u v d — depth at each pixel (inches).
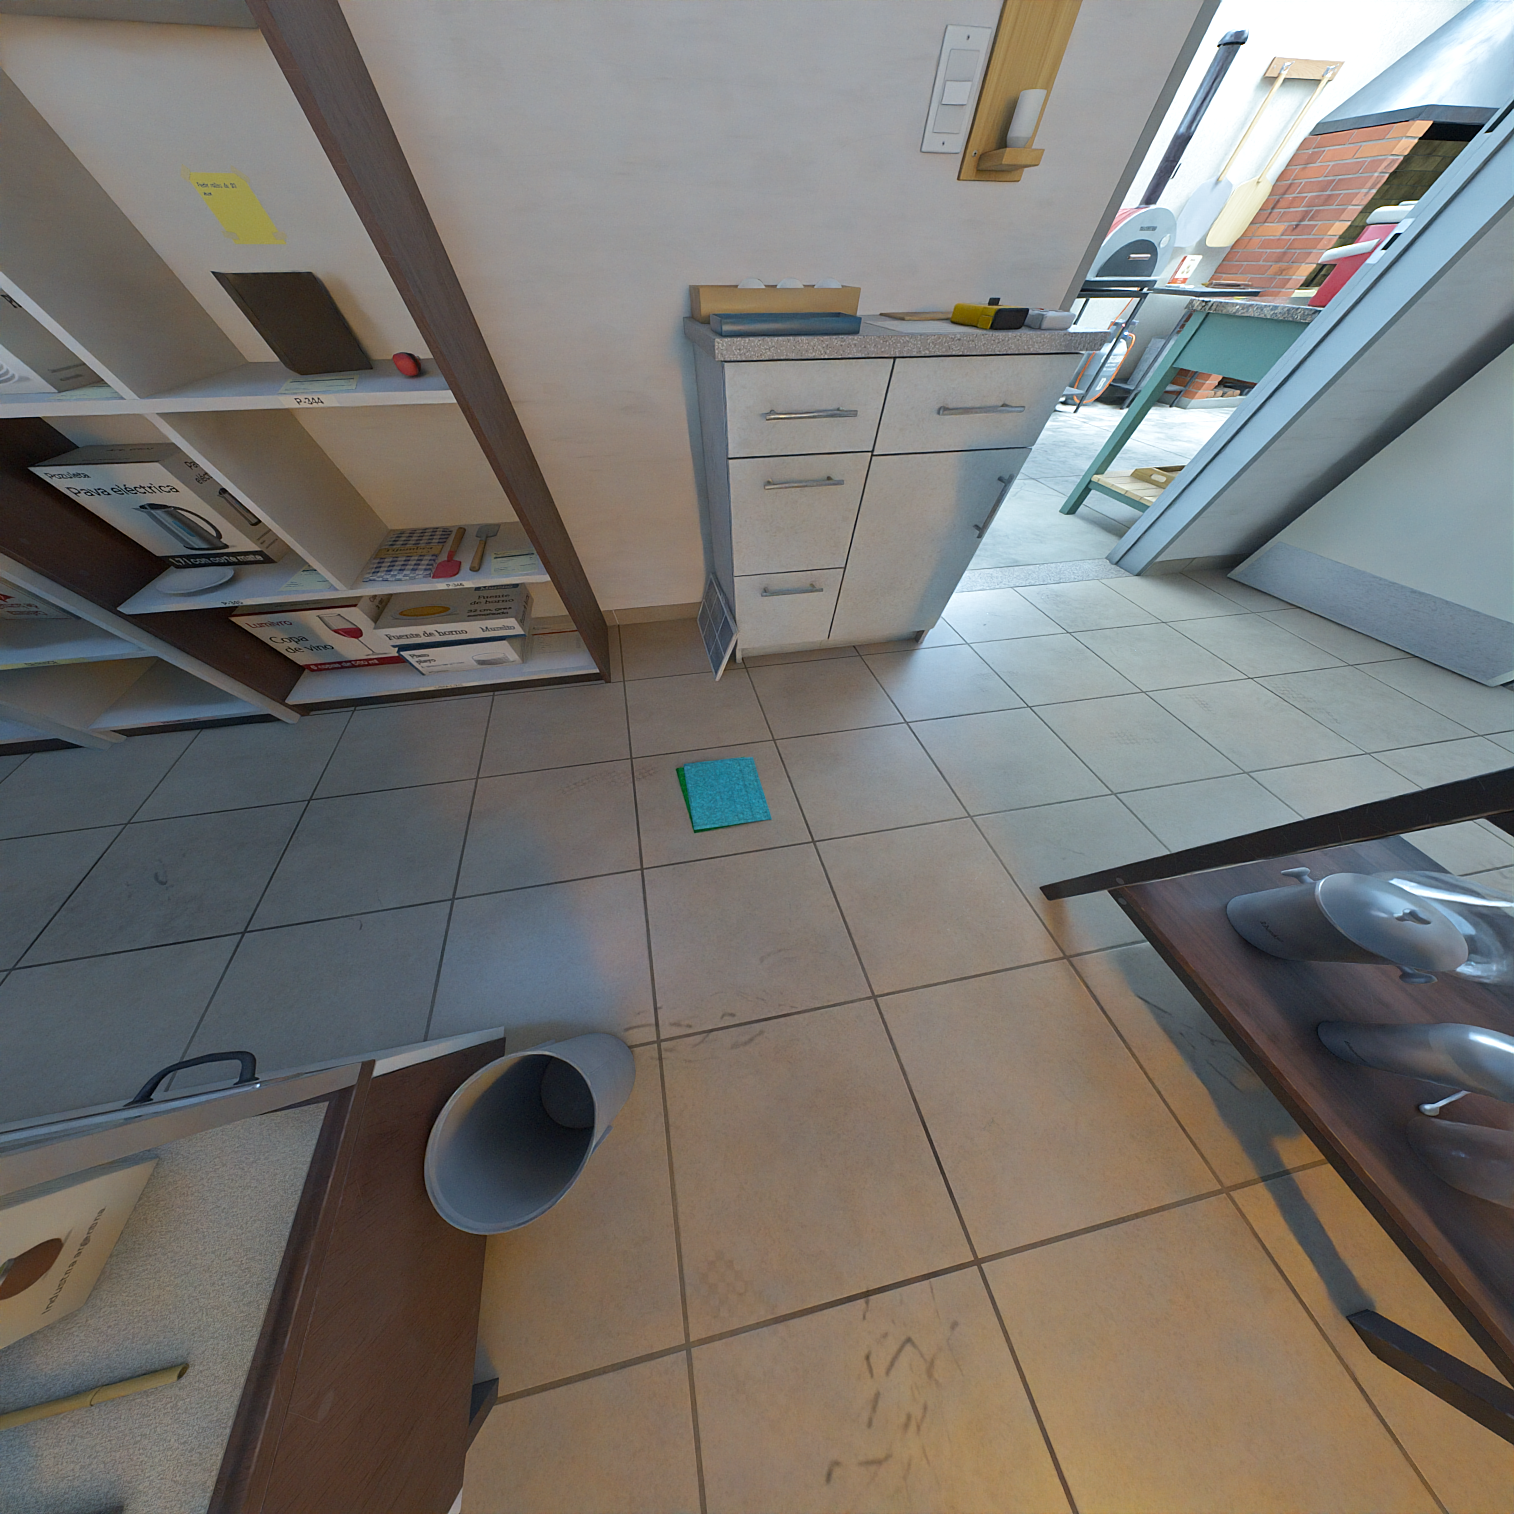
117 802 42.32
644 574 55.82
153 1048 29.35
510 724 49.45
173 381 26.53
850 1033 30.07
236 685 43.82
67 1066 28.69
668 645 59.43
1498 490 48.66
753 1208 24.56
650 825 40.86
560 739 47.97
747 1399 20.48
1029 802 42.72
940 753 46.85
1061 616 64.52
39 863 38.11
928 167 29.82
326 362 29.31
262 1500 11.59
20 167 21.54
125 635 36.03
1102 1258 23.39
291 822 40.92
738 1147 26.23
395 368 30.98
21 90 22.32
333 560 36.17
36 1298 12.46
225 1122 12.68
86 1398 12.04
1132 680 54.95
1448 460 50.63
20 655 37.30
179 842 39.50
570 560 46.91
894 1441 19.77
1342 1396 20.59
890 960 33.16
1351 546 59.36
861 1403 20.42
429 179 26.90
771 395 29.85
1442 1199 19.41
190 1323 13.06
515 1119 24.62
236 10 20.28
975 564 75.16
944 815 41.70
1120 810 42.16
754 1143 26.35
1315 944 23.34
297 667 50.26
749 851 39.18
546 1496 18.87
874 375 29.82
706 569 56.76
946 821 41.31
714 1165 25.71
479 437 28.70
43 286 21.33
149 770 44.92
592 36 23.74
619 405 39.07
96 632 39.56
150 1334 12.93
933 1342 21.57
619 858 38.63
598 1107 20.11
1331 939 22.52
